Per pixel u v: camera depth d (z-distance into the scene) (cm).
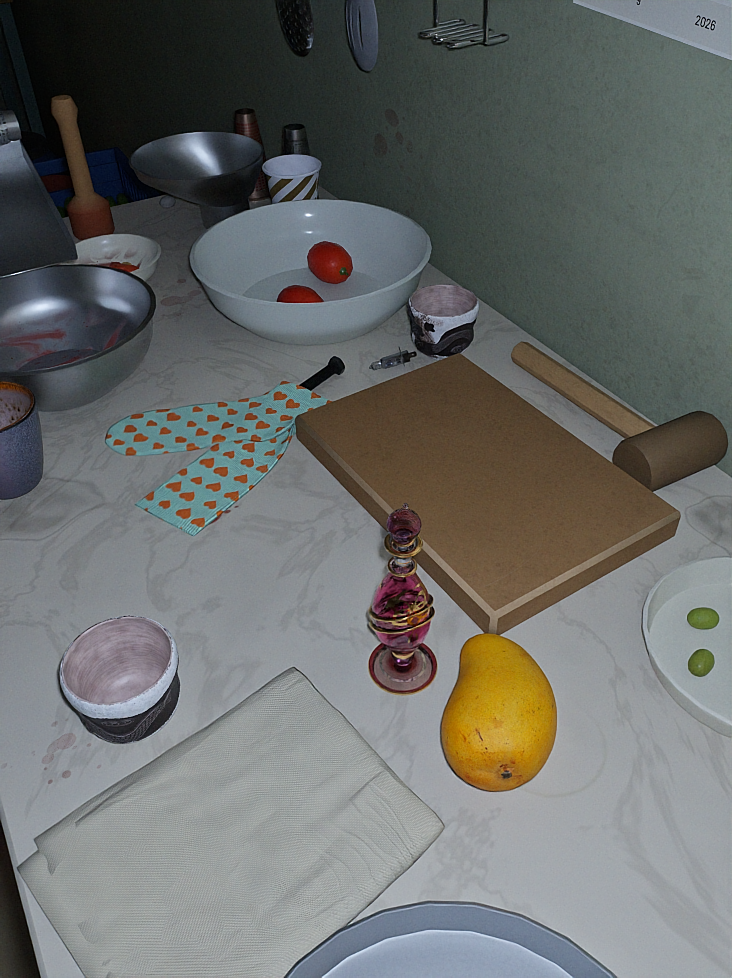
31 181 95.0
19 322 93.6
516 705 51.3
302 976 44.5
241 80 144.1
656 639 62.2
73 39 237.6
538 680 53.8
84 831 51.5
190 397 87.5
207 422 83.5
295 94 128.0
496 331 96.1
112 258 110.0
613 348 85.3
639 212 76.0
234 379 89.9
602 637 62.8
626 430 77.7
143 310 91.2
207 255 99.9
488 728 50.4
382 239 105.8
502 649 55.8
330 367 88.7
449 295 91.9
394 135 107.5
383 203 116.0
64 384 79.4
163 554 70.4
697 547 69.6
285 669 61.2
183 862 50.0
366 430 77.7
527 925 45.7
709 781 53.9
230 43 142.8
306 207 107.0
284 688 58.5
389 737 56.8
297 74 125.2
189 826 51.6
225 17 140.9
